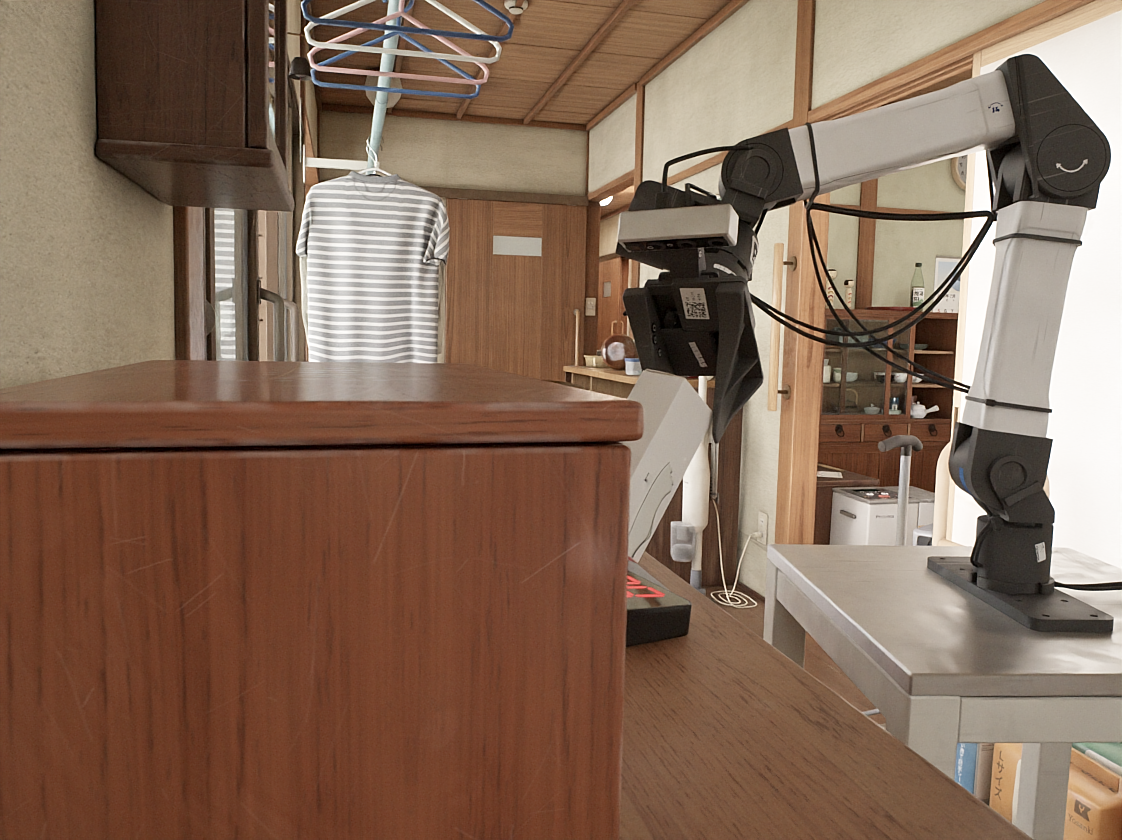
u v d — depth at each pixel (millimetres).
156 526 243
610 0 3977
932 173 5705
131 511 241
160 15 703
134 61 701
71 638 240
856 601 761
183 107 713
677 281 703
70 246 637
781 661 620
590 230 6432
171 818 252
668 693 560
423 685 269
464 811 276
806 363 3414
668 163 697
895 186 5649
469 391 309
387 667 265
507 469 269
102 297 722
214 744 253
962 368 2514
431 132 6107
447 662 270
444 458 264
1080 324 2105
